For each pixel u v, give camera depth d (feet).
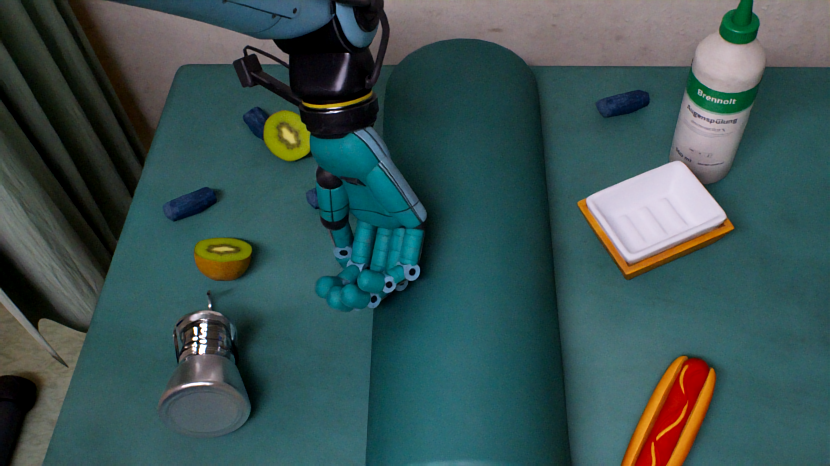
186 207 3.154
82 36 3.537
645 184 2.949
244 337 2.890
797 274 2.859
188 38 3.780
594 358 2.745
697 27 3.481
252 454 2.653
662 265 2.920
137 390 2.809
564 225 3.045
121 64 3.950
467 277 2.583
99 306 3.016
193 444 2.687
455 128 2.923
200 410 2.587
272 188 3.247
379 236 2.643
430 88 3.063
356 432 2.667
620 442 2.582
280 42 2.257
